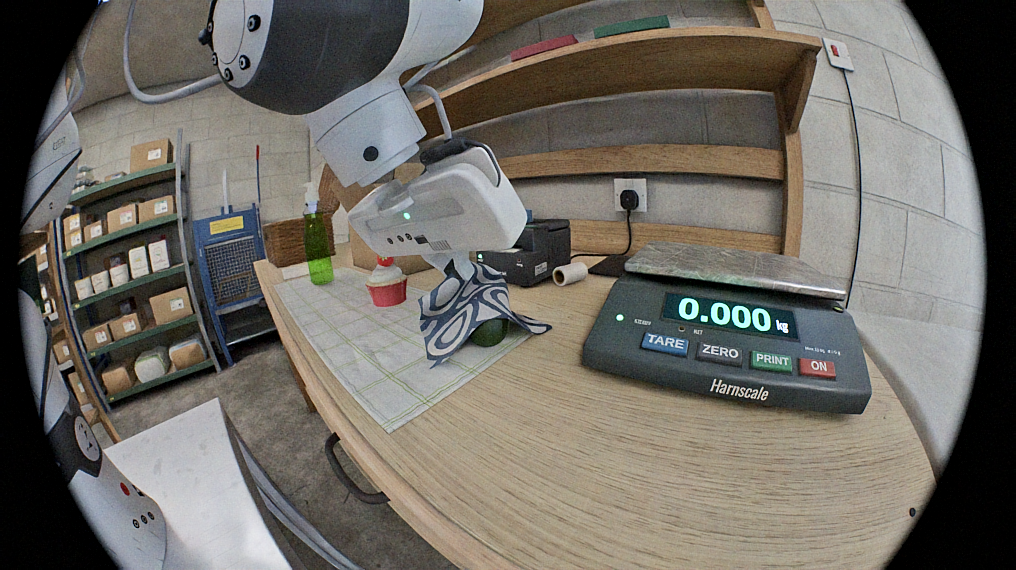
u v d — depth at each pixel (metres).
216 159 1.507
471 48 0.861
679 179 0.589
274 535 0.102
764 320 0.164
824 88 0.244
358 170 0.183
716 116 0.480
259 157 1.872
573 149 0.705
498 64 0.814
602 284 0.469
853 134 0.225
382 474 0.128
